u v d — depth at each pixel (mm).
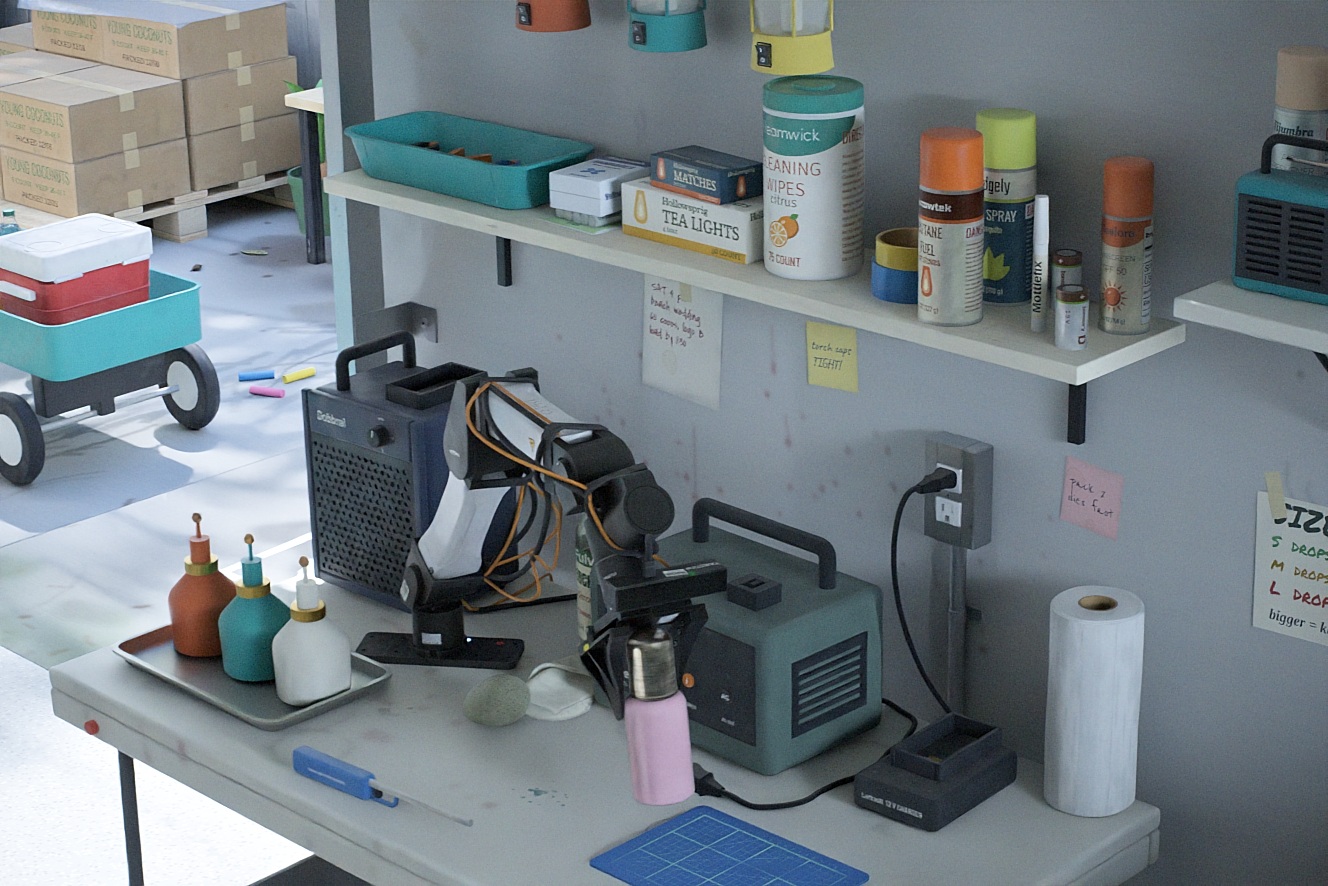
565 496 2768
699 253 2988
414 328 3608
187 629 3246
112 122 7545
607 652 2708
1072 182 2771
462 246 3496
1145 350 2672
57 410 5964
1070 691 2795
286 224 7992
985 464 2940
